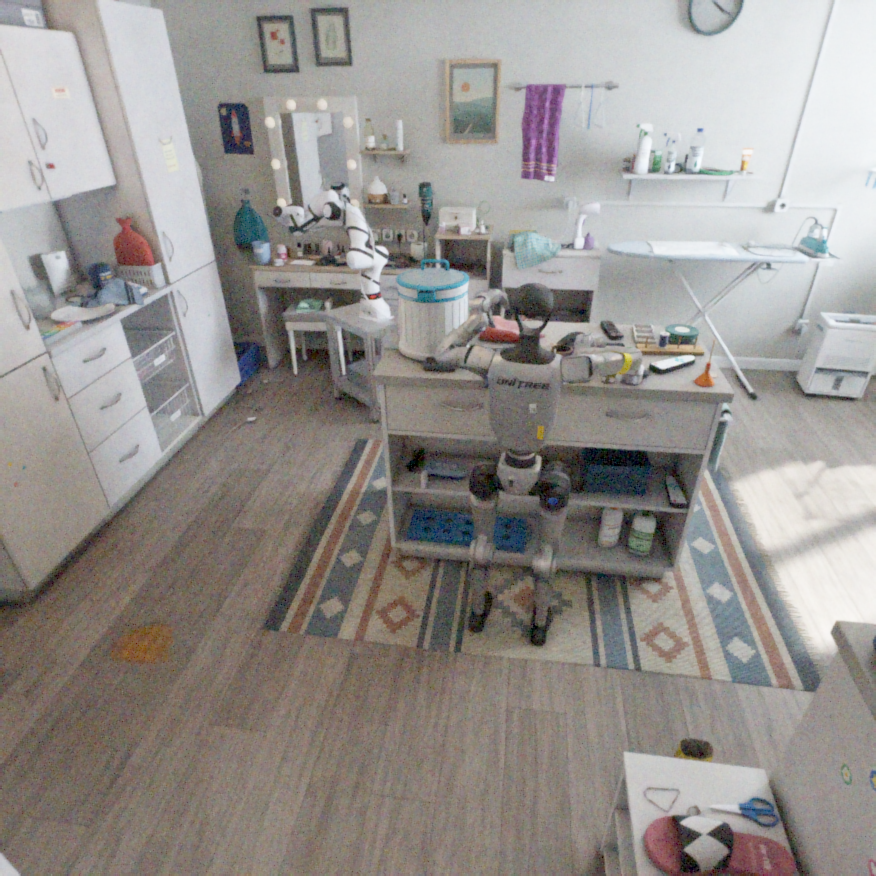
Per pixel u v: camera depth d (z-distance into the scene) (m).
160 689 2.006
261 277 3.889
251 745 1.832
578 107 3.341
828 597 2.334
